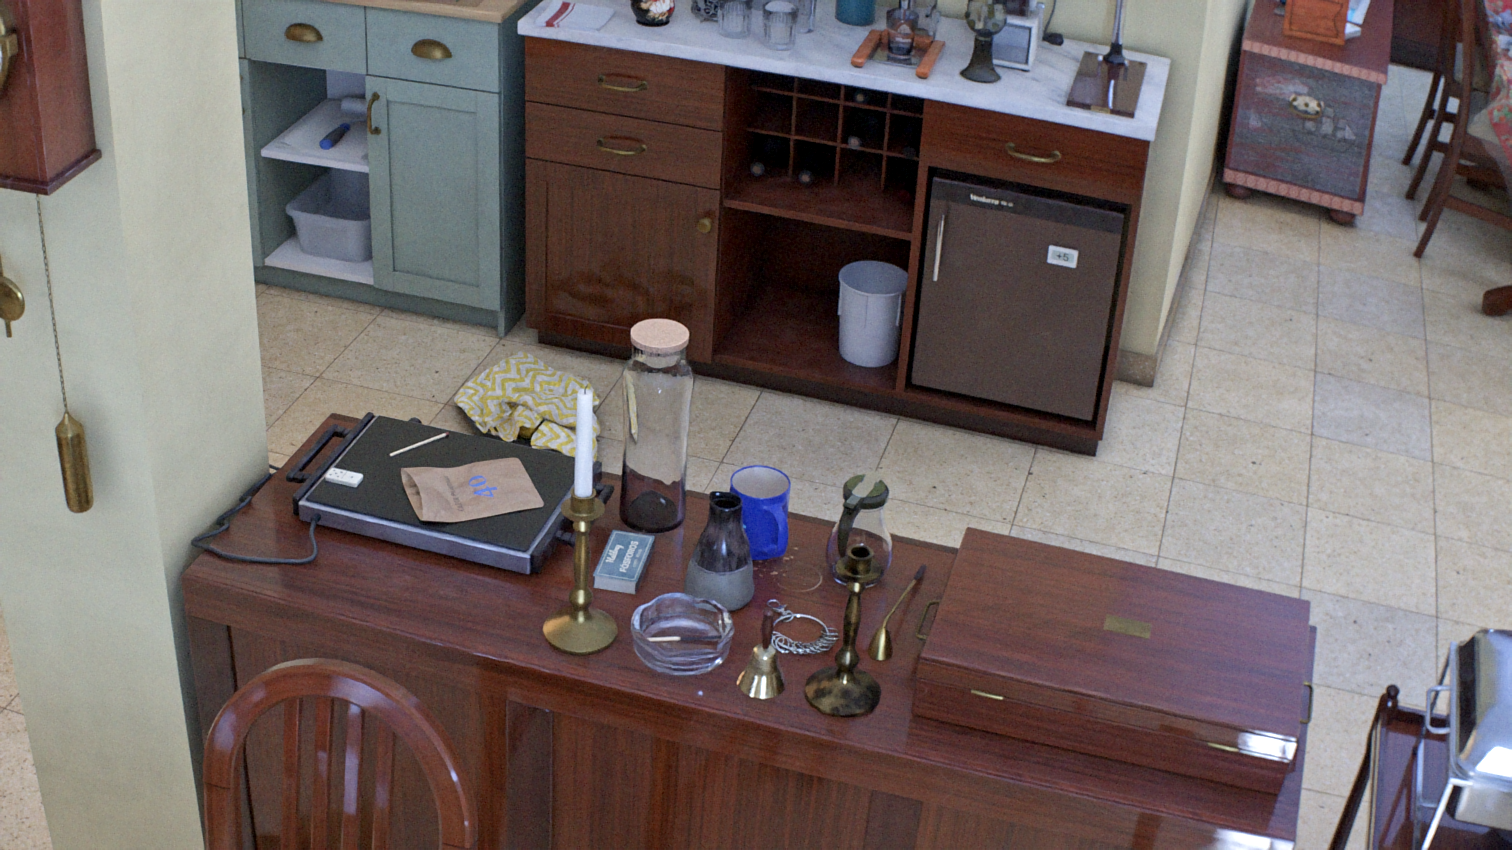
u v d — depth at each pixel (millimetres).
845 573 2249
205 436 2622
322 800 2126
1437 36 6477
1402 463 4286
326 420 2898
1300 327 4848
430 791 2612
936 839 2316
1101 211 3961
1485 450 4334
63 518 2613
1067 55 4115
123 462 2511
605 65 4217
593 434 4297
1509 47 4659
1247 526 4074
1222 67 5105
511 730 2482
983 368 4268
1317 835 3241
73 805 2951
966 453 4329
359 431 2794
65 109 2174
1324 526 4069
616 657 2424
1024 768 2234
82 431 2457
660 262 4436
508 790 2542
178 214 2425
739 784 2391
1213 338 4790
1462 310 4956
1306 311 4925
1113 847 2218
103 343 2416
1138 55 4136
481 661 2437
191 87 2384
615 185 4367
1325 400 4531
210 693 2670
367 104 4546
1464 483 4210
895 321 4415
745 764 2370
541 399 4297
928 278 4207
